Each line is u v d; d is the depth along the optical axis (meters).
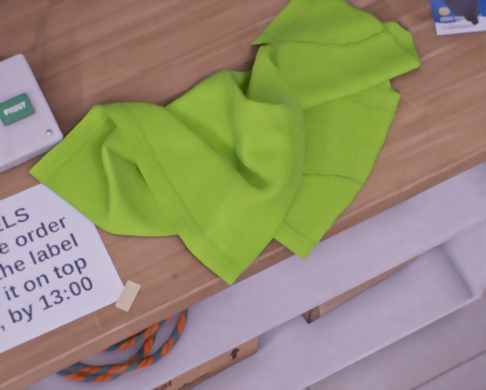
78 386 1.852
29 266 1.497
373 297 2.315
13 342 1.459
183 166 1.540
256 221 1.506
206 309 1.901
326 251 1.940
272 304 1.905
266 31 1.626
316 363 2.264
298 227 1.516
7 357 1.452
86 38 1.625
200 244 1.499
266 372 2.257
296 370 2.258
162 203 1.526
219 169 1.515
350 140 1.564
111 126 1.569
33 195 1.534
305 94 1.569
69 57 1.613
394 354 2.397
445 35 1.629
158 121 1.548
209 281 1.491
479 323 2.422
